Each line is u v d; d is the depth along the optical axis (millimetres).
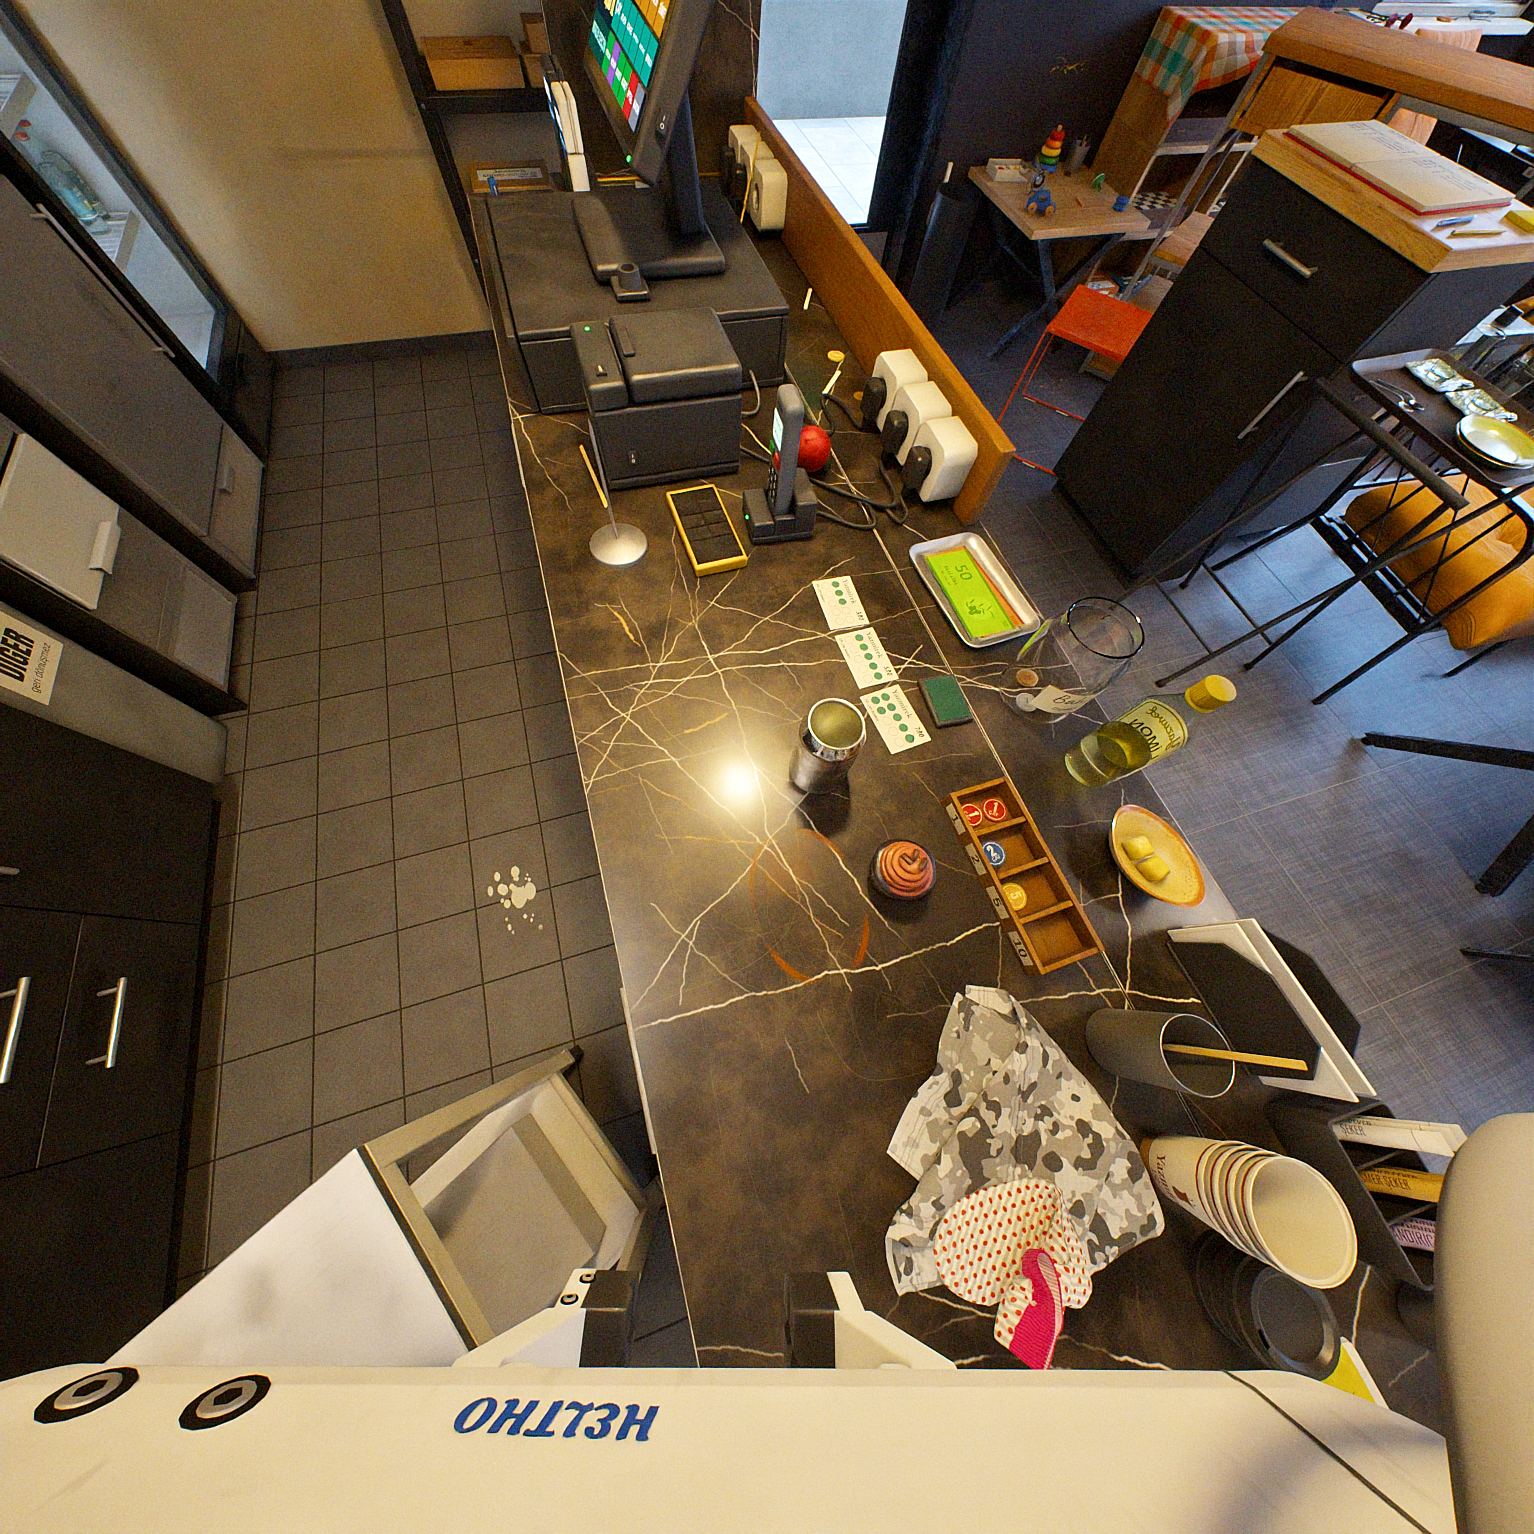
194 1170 1110
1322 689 1828
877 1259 402
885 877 481
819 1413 63
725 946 488
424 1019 1250
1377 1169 415
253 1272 464
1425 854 1591
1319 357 1256
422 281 2067
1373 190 1119
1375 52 1605
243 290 1944
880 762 577
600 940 1346
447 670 1644
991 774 579
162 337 1582
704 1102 437
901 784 567
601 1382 67
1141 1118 452
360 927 1324
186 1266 1048
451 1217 858
